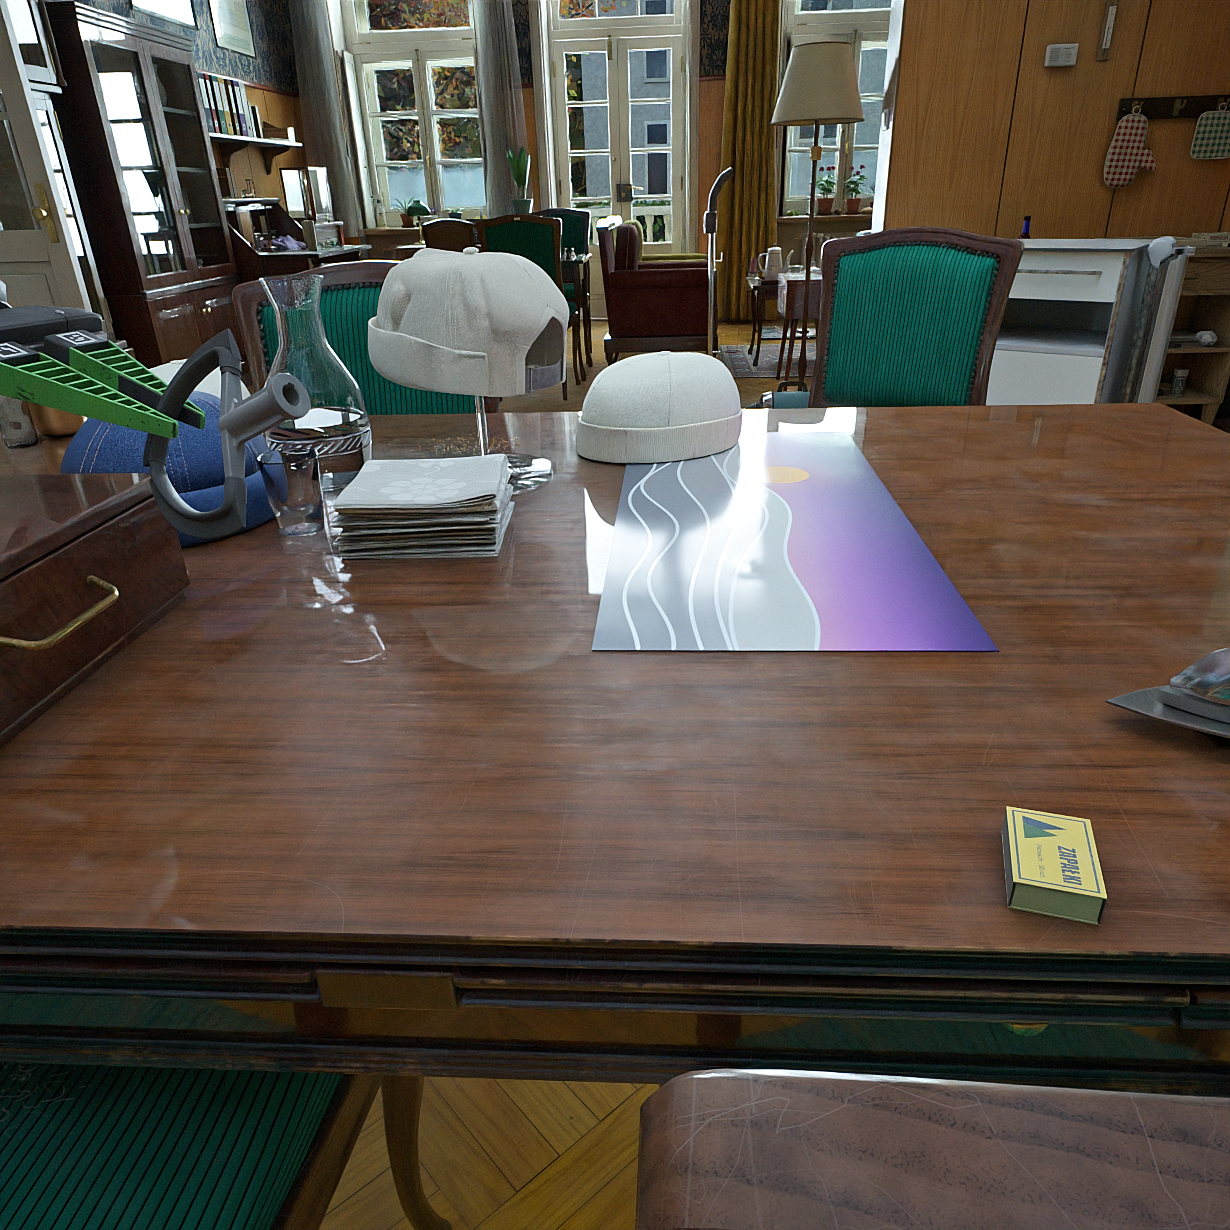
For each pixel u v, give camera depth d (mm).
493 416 1266
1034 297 2585
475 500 756
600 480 971
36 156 3519
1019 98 3682
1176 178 3777
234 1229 566
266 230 6267
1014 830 407
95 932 390
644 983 386
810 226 4340
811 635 620
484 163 7337
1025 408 1217
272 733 527
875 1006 392
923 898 391
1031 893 378
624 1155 1075
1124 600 659
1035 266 2554
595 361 6111
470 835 438
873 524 818
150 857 430
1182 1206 106
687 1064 478
